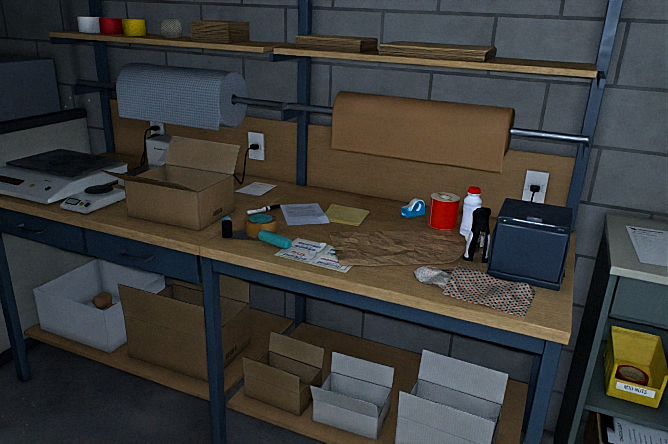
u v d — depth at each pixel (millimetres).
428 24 1912
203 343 2032
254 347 2318
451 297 1440
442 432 1707
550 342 1358
